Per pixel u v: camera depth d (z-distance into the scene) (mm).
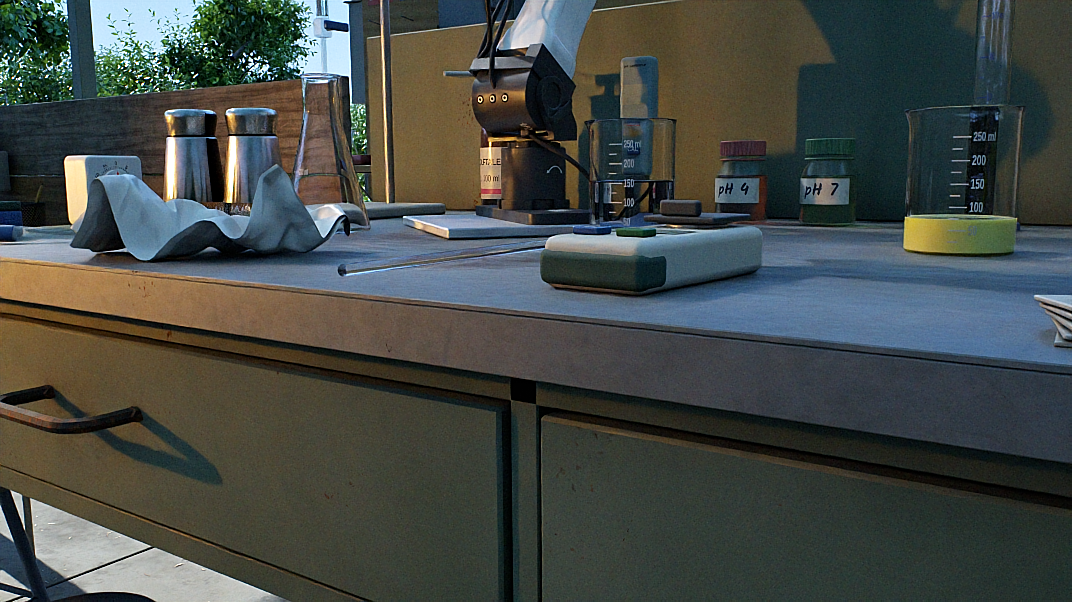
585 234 443
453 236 747
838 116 957
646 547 382
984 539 305
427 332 411
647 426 388
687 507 368
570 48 858
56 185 1874
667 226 497
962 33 881
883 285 446
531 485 418
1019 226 811
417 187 1307
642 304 390
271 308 471
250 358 534
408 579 467
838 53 949
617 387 357
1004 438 279
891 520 322
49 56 14265
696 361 335
